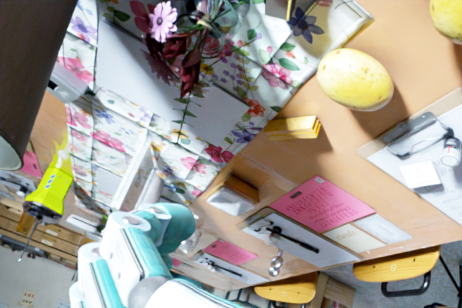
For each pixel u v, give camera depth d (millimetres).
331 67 422
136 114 695
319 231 1030
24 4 242
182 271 2070
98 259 128
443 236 865
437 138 545
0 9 227
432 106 495
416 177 648
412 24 386
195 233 1349
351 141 627
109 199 1223
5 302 3026
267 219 1040
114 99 660
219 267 1694
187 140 749
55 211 1071
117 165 945
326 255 1192
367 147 626
